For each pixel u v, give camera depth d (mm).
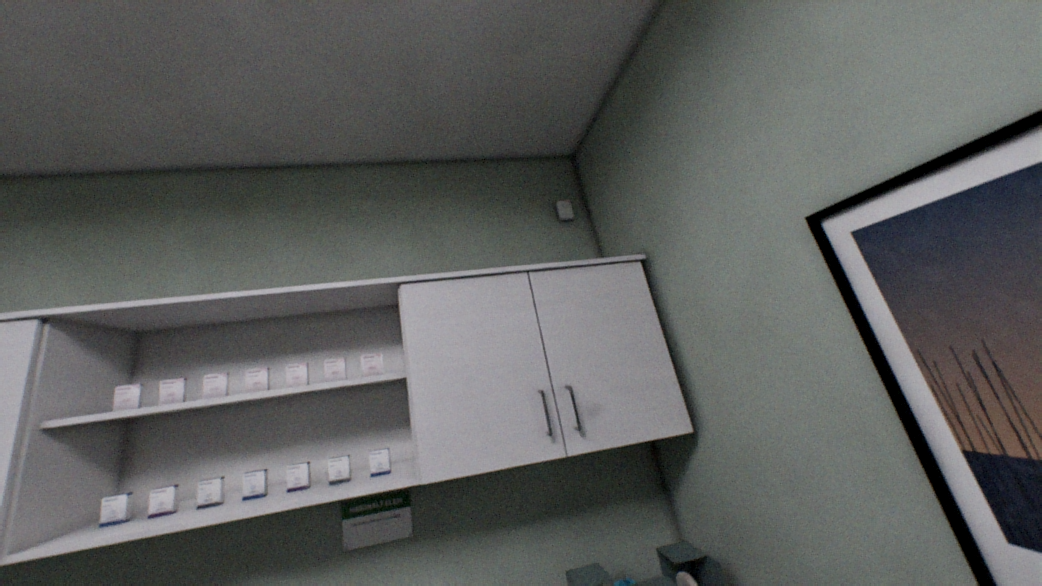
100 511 1012
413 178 1561
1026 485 474
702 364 1049
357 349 1299
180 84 1063
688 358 1104
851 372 670
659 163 1121
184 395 1040
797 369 771
